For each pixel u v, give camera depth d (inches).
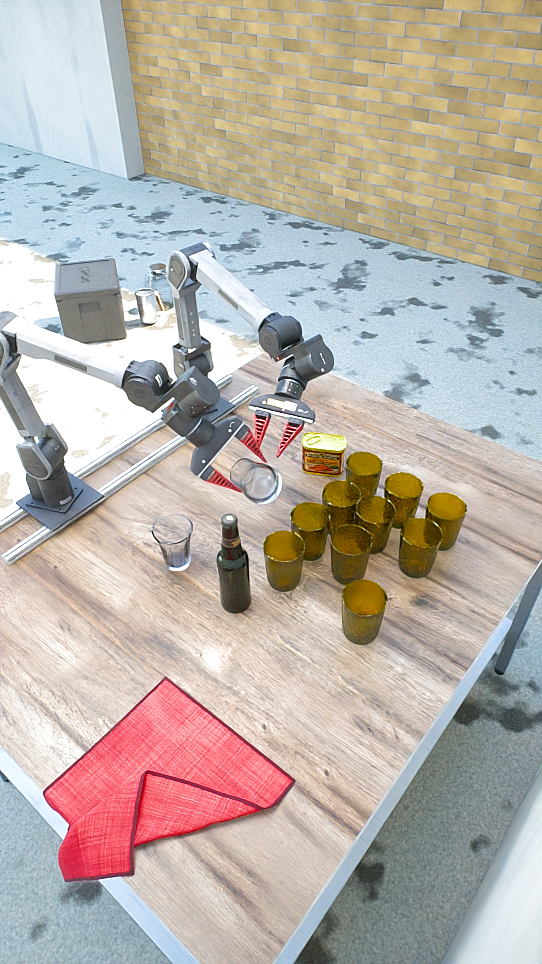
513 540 52.84
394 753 39.85
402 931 58.92
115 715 41.99
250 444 48.00
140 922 52.18
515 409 118.42
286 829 36.69
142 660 45.01
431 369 128.87
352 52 155.91
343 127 167.77
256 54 172.62
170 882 34.79
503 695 76.14
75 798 38.07
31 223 191.25
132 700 42.76
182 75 191.88
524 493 56.97
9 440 113.87
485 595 48.73
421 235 169.90
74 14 195.87
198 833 36.60
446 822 65.80
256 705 42.36
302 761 39.56
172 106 200.64
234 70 179.58
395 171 165.05
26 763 39.73
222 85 184.74
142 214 195.36
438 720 64.58
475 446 61.93
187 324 58.33
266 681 43.65
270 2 162.43
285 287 157.11
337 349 135.14
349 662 44.64
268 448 62.19
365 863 63.12
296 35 162.66
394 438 63.04
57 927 59.56
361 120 163.62
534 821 38.79
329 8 153.84
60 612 48.17
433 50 144.10
